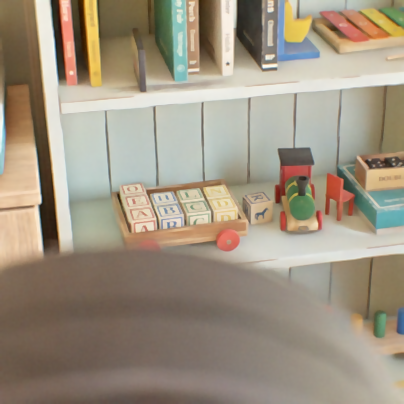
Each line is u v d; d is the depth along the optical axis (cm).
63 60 142.9
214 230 151.7
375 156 163.6
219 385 7.9
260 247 153.9
